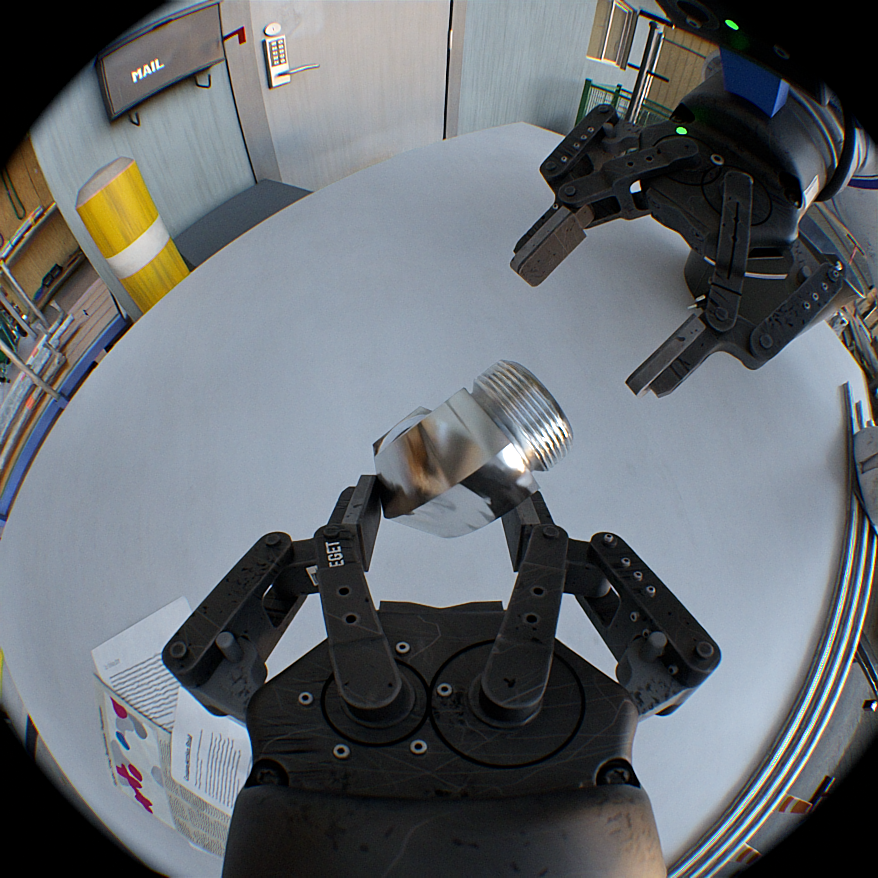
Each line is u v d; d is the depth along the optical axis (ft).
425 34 2.351
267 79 1.813
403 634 0.241
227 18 0.753
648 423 1.149
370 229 1.518
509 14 2.466
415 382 1.168
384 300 1.314
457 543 0.970
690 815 0.507
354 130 3.205
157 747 0.572
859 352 3.263
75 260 4.944
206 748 0.624
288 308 1.293
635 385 0.375
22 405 2.756
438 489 0.356
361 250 1.445
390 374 1.177
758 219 0.248
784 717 0.633
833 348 1.571
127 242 1.196
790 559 0.939
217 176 2.371
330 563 0.304
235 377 1.157
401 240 1.480
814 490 1.066
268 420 1.093
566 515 1.011
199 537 0.924
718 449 1.123
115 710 0.589
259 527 0.955
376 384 1.160
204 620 0.221
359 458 1.056
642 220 1.760
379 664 0.188
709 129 0.243
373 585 0.913
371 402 1.132
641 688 0.197
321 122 2.780
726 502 1.038
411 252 1.443
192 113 1.548
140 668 0.704
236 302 1.312
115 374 1.158
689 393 1.217
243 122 2.059
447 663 0.217
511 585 0.928
